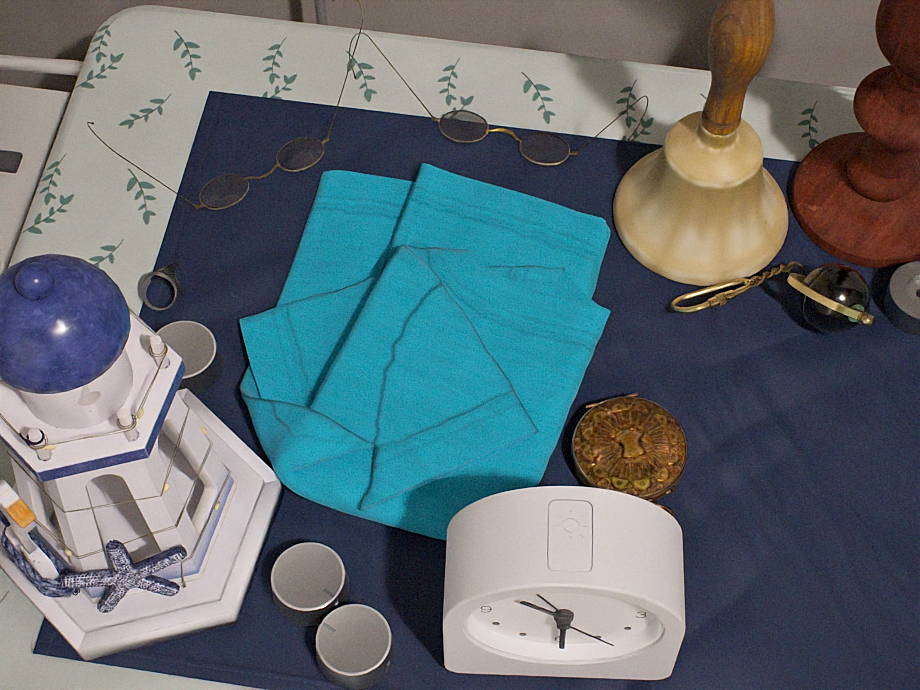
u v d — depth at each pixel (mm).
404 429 678
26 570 625
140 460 573
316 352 712
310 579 650
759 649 649
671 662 619
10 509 554
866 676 643
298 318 721
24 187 791
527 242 743
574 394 698
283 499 684
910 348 722
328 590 646
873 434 699
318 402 686
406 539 674
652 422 688
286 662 646
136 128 788
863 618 655
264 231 756
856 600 659
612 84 802
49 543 637
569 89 800
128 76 805
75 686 643
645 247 740
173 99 798
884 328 727
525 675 643
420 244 742
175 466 671
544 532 568
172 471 670
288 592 646
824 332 726
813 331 727
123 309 532
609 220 759
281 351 712
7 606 661
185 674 644
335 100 797
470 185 760
